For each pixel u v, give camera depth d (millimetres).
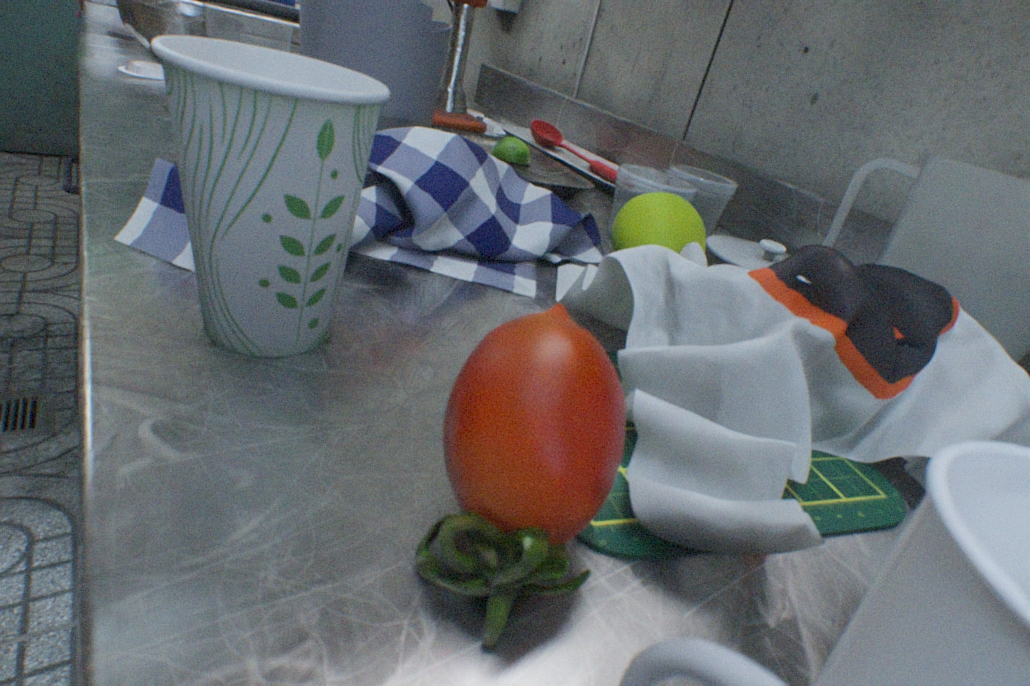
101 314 240
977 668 87
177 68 185
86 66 603
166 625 140
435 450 218
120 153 408
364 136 216
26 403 1360
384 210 368
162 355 227
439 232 369
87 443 182
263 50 239
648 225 397
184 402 207
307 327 245
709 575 197
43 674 876
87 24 806
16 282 1724
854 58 579
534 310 348
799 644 181
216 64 230
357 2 467
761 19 656
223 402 212
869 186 577
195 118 190
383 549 174
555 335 165
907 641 101
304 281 230
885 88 558
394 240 371
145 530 160
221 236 212
